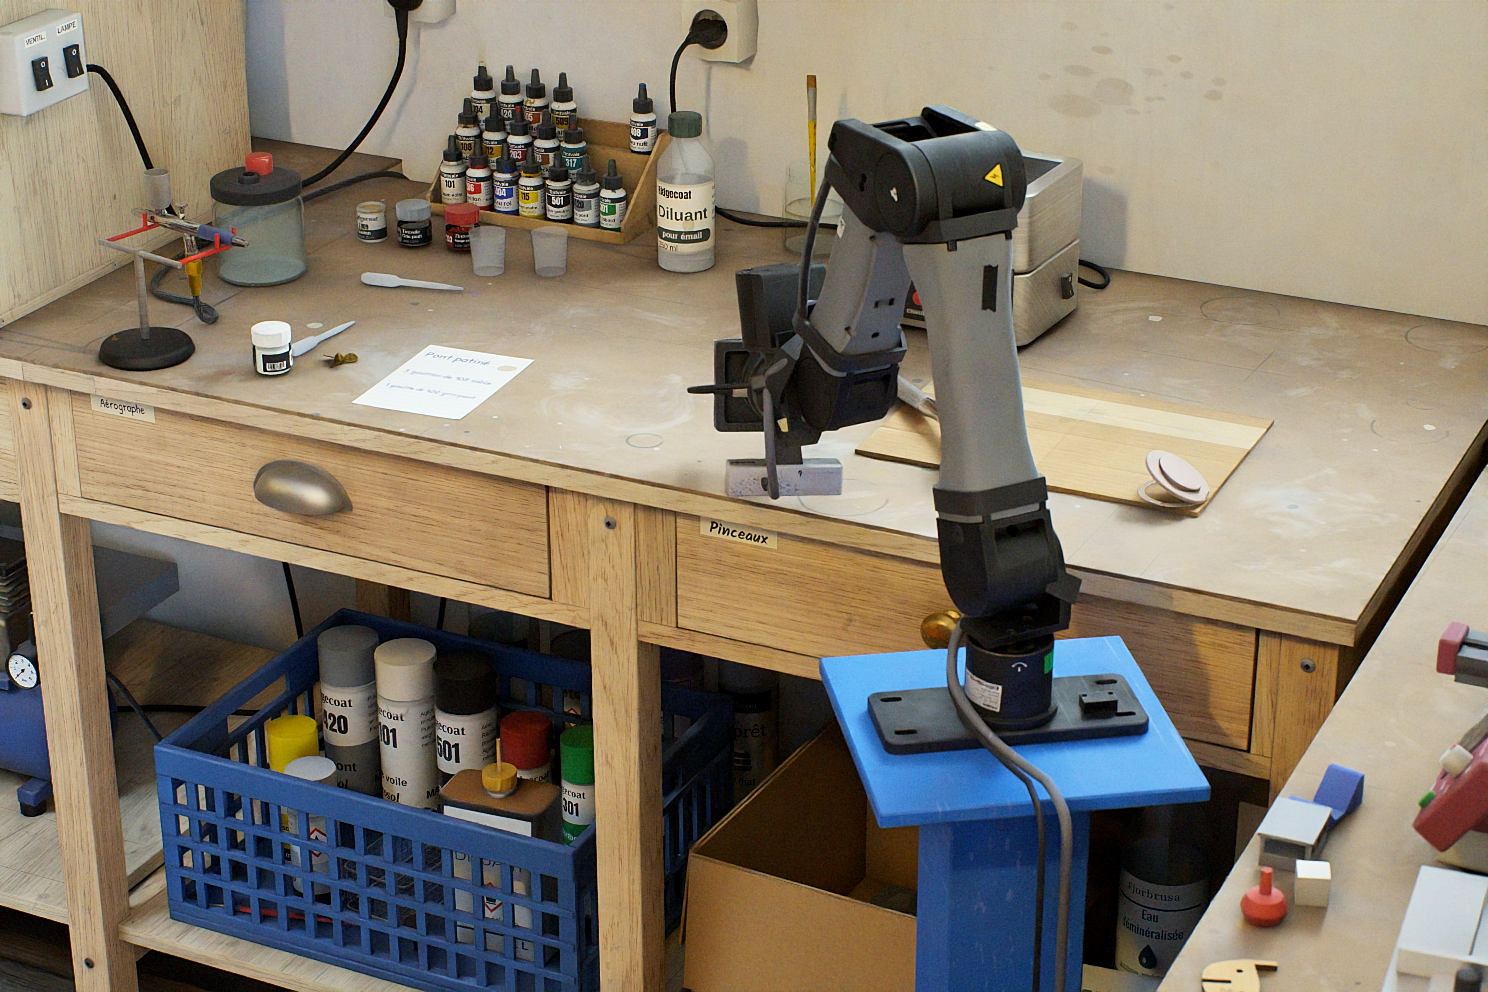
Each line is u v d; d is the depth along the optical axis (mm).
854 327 2102
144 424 2650
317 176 3087
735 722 3106
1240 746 2275
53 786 2882
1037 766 1993
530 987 2821
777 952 2622
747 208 3011
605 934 2637
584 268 2856
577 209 2934
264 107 3233
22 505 2756
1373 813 1905
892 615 2372
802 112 2941
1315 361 2628
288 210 3018
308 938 2879
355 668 3037
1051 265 2654
